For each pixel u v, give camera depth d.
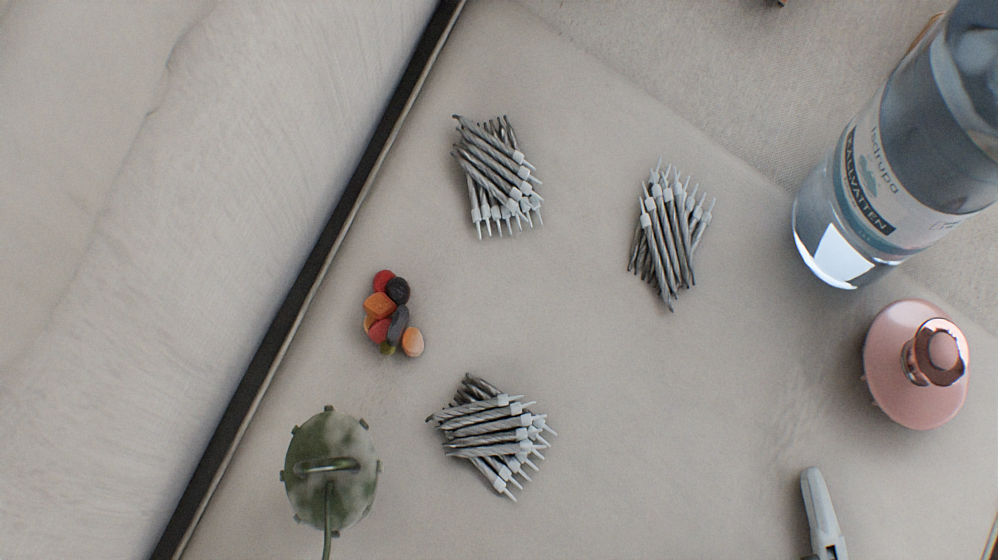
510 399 0.699
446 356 0.719
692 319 0.724
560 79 0.765
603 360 0.717
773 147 0.755
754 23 0.773
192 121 0.506
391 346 0.706
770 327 0.722
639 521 0.694
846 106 0.758
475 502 0.696
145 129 0.485
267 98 0.550
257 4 0.511
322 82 0.609
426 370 0.718
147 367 0.549
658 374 0.716
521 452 0.690
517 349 0.719
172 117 0.497
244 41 0.515
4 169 0.359
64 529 0.542
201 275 0.566
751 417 0.709
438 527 0.693
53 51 0.362
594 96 0.761
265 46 0.530
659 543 0.691
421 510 0.696
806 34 0.771
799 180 0.749
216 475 0.714
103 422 0.528
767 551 0.689
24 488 0.491
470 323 0.724
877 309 0.725
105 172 0.412
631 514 0.695
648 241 0.724
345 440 0.625
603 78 0.766
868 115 0.592
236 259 0.600
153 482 0.642
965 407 0.713
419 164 0.751
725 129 0.759
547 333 0.721
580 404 0.710
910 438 0.708
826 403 0.711
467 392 0.713
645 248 0.728
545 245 0.734
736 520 0.694
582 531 0.691
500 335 0.721
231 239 0.581
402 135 0.762
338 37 0.606
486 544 0.689
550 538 0.690
